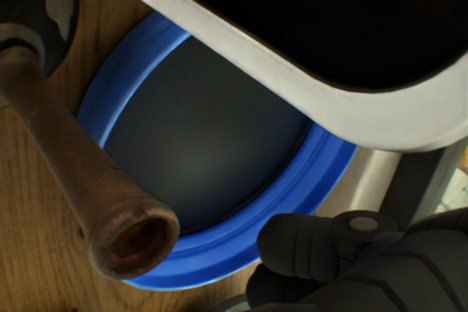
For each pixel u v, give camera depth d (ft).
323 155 1.121
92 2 0.670
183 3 0.351
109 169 0.341
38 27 0.490
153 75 0.785
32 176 0.768
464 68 0.249
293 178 1.131
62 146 0.359
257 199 1.133
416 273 0.281
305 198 1.136
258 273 0.598
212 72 0.849
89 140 0.368
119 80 0.661
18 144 0.722
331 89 0.283
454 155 1.217
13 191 0.761
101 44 0.716
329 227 0.522
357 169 1.224
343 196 1.282
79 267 0.945
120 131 0.808
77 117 0.738
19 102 0.406
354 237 0.496
